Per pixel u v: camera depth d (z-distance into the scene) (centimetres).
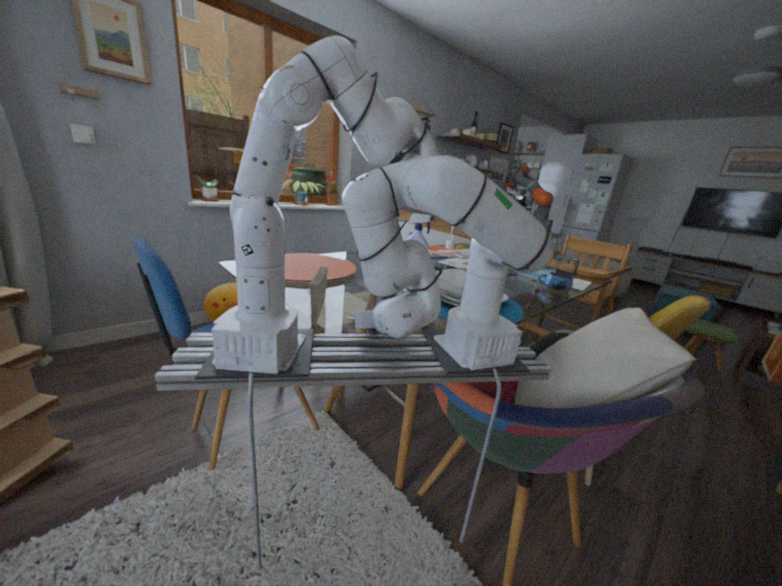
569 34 258.5
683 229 478.9
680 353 66.9
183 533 97.8
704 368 244.6
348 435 144.4
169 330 97.5
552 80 363.0
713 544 114.0
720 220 441.7
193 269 215.5
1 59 139.5
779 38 232.0
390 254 51.0
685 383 66.8
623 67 308.8
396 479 121.4
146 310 204.8
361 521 106.4
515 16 241.0
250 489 113.1
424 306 58.1
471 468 134.3
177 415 145.1
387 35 256.1
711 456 155.7
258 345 51.9
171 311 88.1
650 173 497.2
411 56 277.0
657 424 174.7
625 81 342.7
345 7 228.1
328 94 49.9
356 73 48.8
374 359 65.2
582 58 299.1
